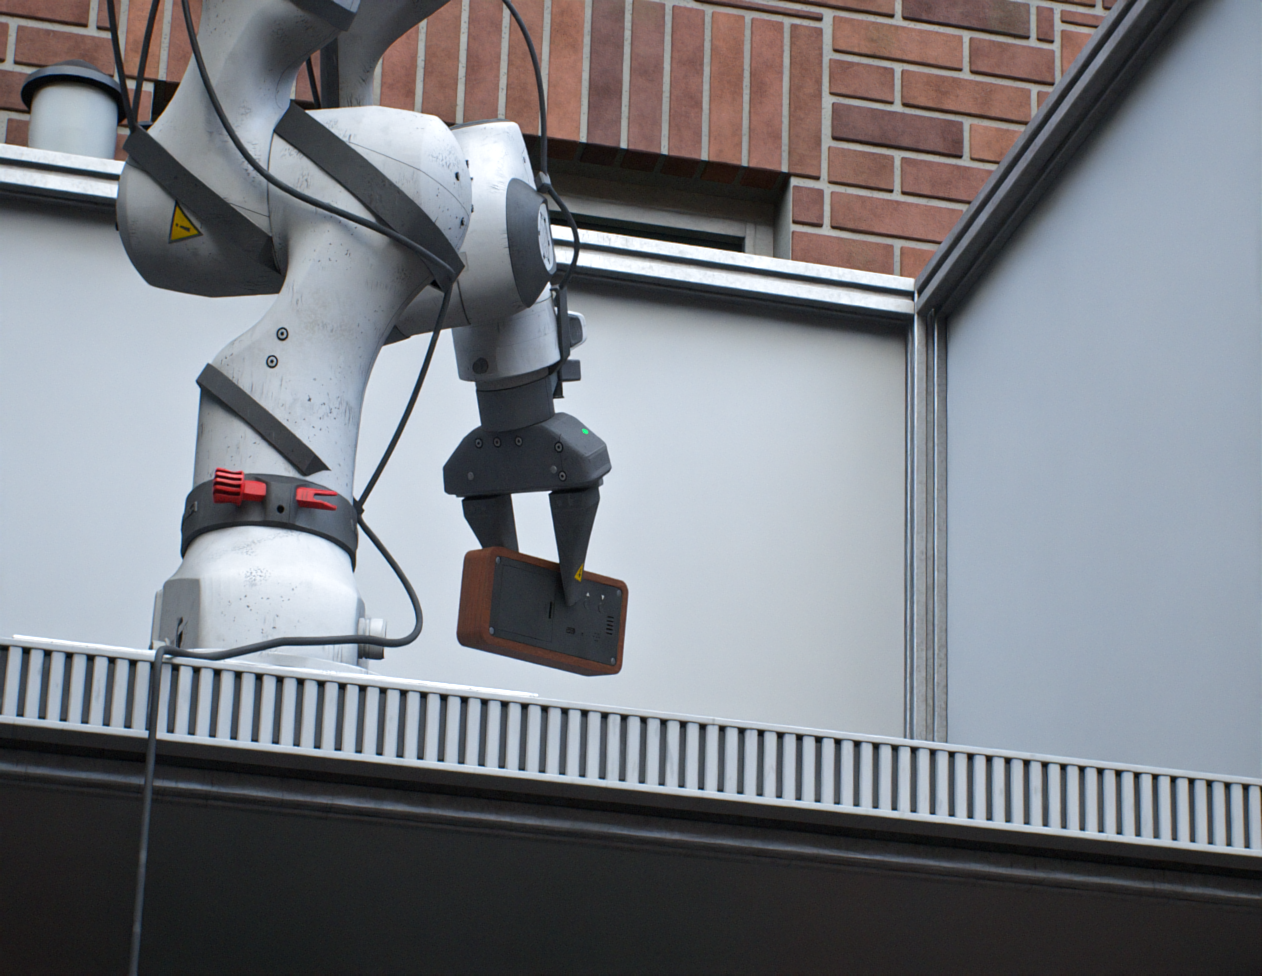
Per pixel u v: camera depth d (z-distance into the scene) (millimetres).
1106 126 2833
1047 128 2889
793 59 4216
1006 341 3078
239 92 1927
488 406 2311
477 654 3094
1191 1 2638
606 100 4130
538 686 3100
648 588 3161
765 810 1725
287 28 1925
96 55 3976
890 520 3253
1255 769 2345
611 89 4136
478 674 3088
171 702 1650
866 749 1739
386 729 1672
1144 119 2732
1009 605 2989
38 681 1632
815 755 1733
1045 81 4301
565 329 2320
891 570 3236
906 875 1790
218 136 1927
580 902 2067
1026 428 2987
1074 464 2834
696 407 3235
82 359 3082
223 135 1927
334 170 1907
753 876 1975
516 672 3098
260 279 1948
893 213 4182
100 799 1856
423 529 3119
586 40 4156
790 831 1755
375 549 3100
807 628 3192
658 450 3210
